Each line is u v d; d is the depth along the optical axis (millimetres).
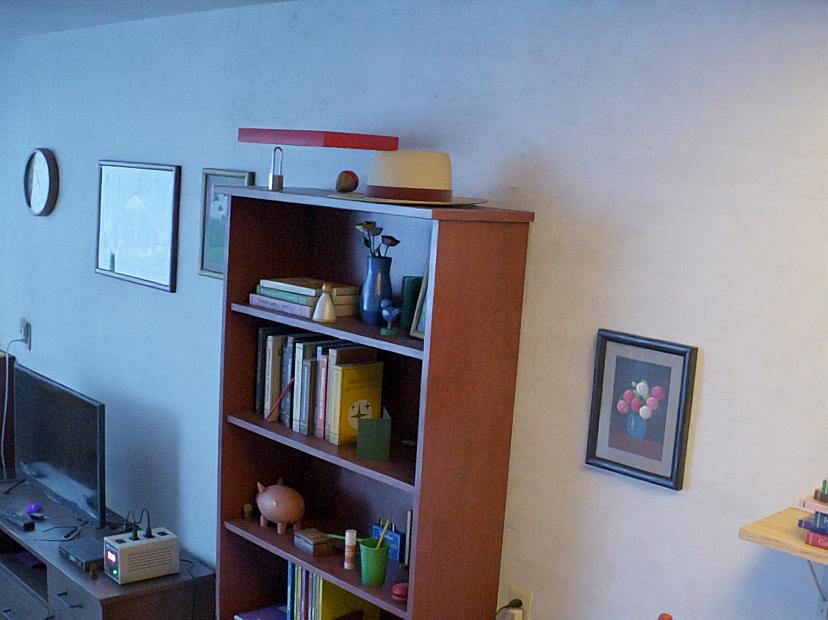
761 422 2058
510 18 2420
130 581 3171
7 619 3627
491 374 2401
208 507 3436
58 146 4047
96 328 3897
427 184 2318
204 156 3316
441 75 2583
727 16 2041
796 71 1951
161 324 3559
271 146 3069
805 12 1926
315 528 2869
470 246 2284
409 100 2664
